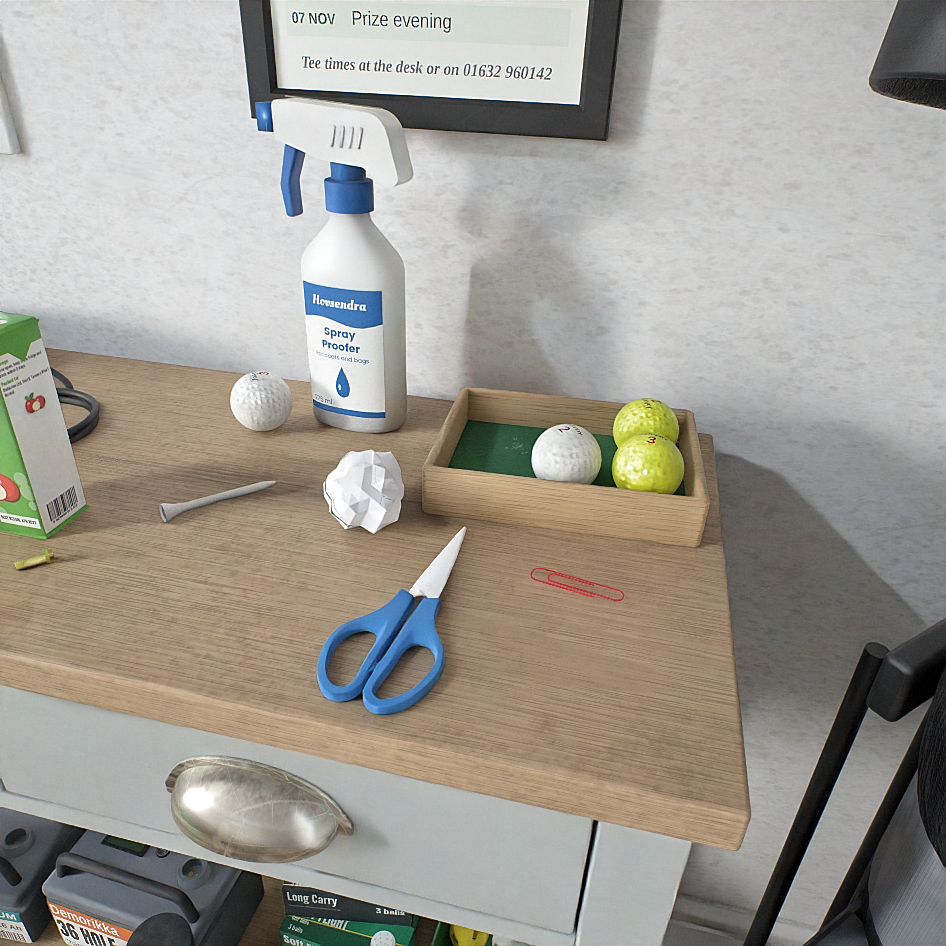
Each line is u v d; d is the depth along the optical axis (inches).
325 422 21.27
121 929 27.88
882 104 17.61
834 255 19.44
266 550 16.11
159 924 23.81
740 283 20.31
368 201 18.40
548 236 20.86
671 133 18.91
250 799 13.93
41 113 22.49
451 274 22.04
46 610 14.21
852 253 19.32
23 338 14.65
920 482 21.89
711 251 20.07
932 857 14.48
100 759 15.45
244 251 23.19
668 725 12.33
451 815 13.68
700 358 21.57
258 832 13.80
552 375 22.88
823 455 22.16
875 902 16.55
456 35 18.61
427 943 30.89
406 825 14.15
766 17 17.29
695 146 18.93
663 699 12.82
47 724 15.26
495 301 22.14
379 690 12.76
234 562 15.71
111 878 27.31
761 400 21.77
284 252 22.90
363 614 14.43
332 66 19.63
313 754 12.56
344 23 19.06
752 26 17.44
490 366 23.20
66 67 21.62
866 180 18.44
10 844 30.53
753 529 23.90
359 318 19.20
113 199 23.34
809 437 21.99
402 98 19.49
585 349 22.23
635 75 18.47
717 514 18.03
